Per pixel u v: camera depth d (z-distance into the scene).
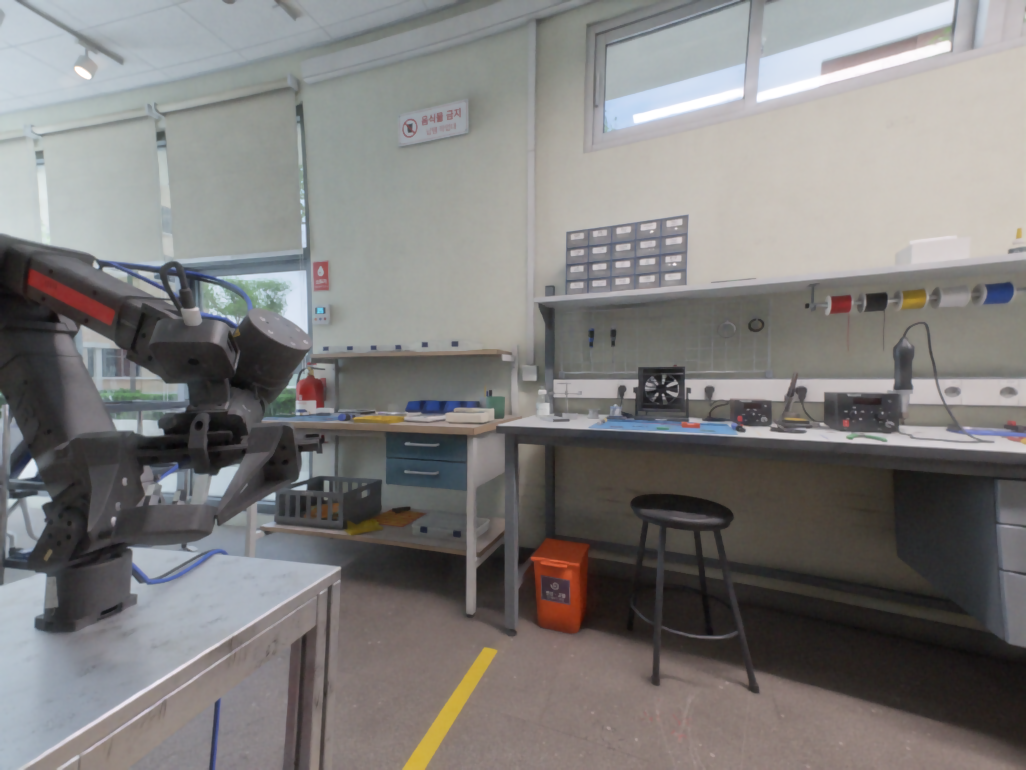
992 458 1.217
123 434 0.365
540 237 2.294
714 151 2.020
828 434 1.469
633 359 2.137
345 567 2.314
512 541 1.690
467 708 1.358
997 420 1.730
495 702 1.379
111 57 2.954
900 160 1.814
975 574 1.338
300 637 0.601
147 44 2.846
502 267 2.368
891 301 1.678
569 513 2.253
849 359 1.860
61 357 0.566
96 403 0.565
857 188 1.854
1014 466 1.234
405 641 1.677
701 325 1.990
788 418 1.664
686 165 2.057
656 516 1.496
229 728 1.335
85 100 3.423
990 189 1.736
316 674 0.594
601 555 2.201
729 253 1.998
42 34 2.858
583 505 2.228
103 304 0.500
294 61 2.814
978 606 1.337
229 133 2.984
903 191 1.810
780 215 1.936
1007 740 1.374
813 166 1.901
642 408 1.864
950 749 1.321
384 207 2.620
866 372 1.843
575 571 1.695
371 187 2.648
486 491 2.412
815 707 1.420
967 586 1.375
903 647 1.755
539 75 2.291
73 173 3.466
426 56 2.509
